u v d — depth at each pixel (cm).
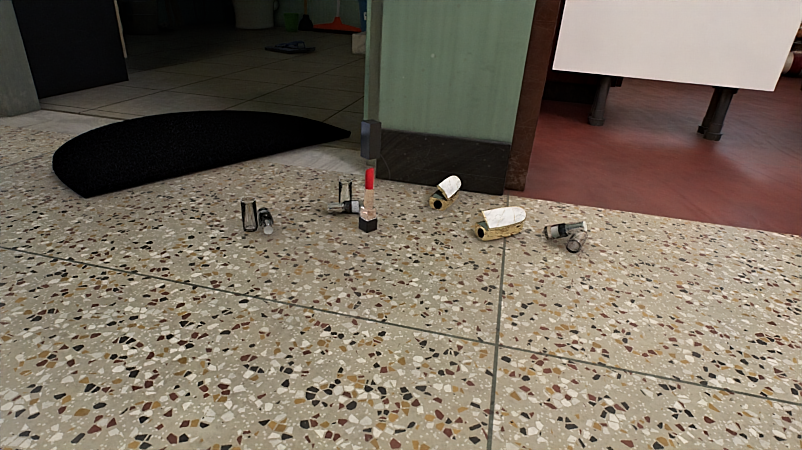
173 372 45.4
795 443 42.0
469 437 40.6
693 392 46.9
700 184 102.8
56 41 137.8
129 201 78.8
